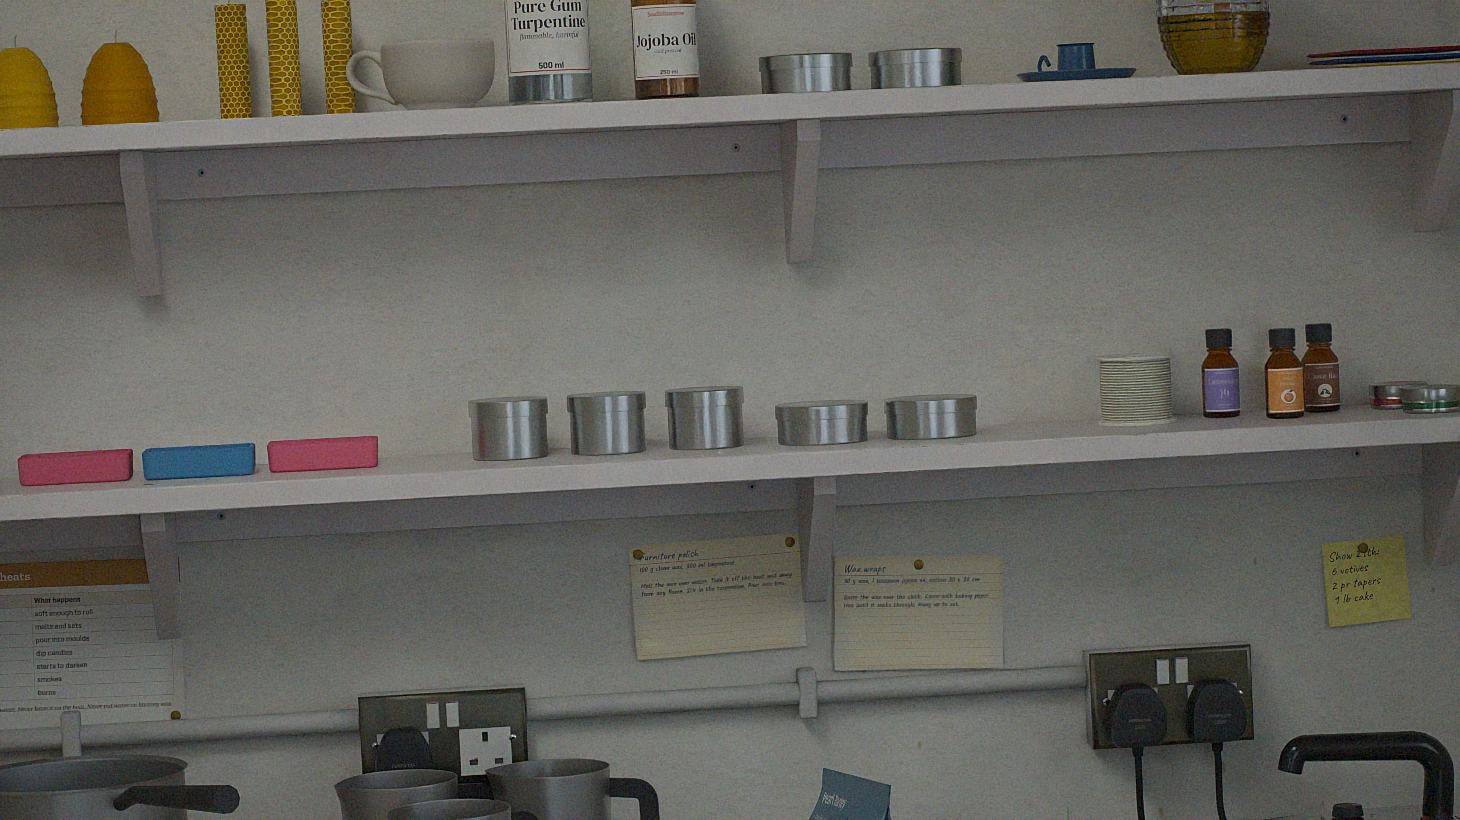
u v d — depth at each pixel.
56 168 3.198
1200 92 3.104
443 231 3.255
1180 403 3.324
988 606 3.316
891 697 3.296
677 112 3.065
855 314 3.293
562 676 3.289
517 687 3.258
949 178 3.294
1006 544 3.317
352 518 3.240
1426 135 3.252
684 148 3.247
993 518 3.315
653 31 3.133
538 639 3.285
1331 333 3.265
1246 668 3.301
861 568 3.304
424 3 3.242
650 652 3.288
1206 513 3.332
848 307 3.292
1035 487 3.293
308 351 3.250
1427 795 3.214
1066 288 3.309
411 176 3.227
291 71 3.112
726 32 3.267
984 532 3.315
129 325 3.234
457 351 3.262
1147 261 3.314
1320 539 3.343
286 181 3.217
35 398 3.231
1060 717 3.332
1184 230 3.315
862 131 3.260
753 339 3.285
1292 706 3.350
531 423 3.159
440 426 3.265
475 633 3.279
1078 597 3.326
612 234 3.268
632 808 3.301
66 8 3.214
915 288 3.297
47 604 3.240
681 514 3.266
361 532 3.242
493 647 3.281
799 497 3.255
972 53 3.289
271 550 3.258
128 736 3.233
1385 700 3.358
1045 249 3.305
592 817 3.127
